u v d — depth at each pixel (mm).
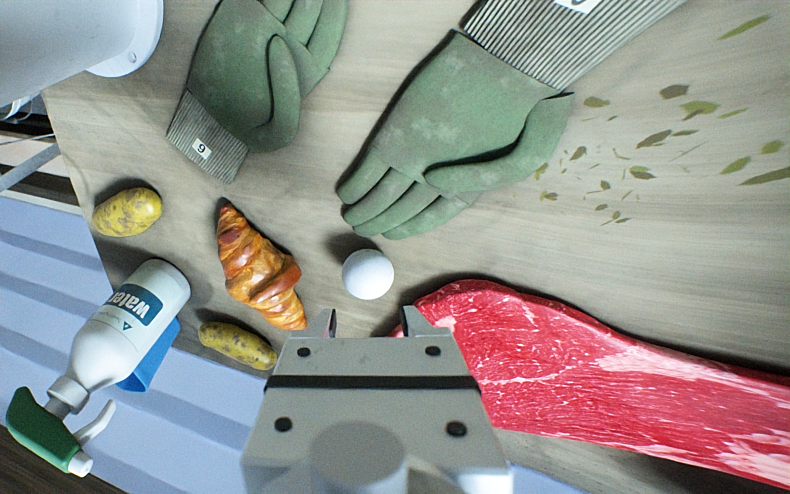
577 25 214
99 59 298
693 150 239
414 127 274
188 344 589
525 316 320
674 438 339
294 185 351
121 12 283
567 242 288
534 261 307
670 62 222
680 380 306
